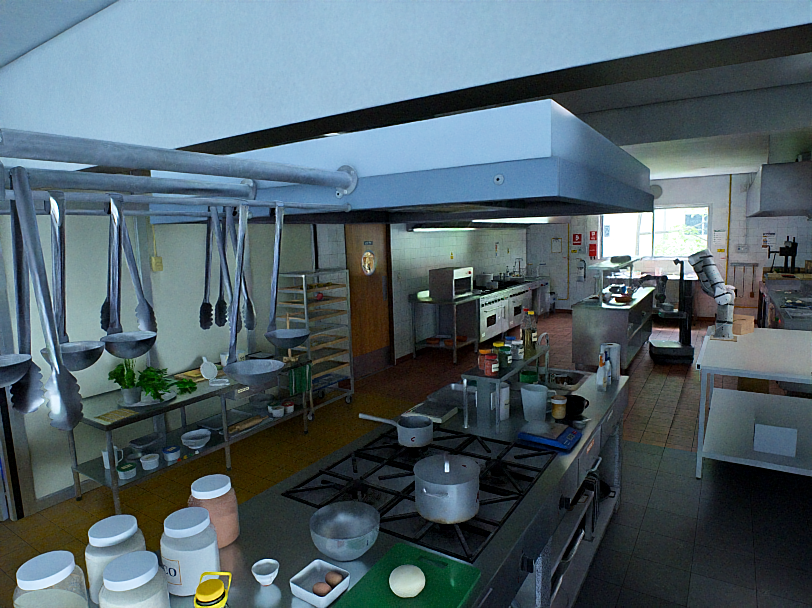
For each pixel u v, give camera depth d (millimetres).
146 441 3934
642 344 7266
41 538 3160
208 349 4645
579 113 4194
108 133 2117
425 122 1107
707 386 5814
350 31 1382
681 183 9770
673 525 3111
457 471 1675
